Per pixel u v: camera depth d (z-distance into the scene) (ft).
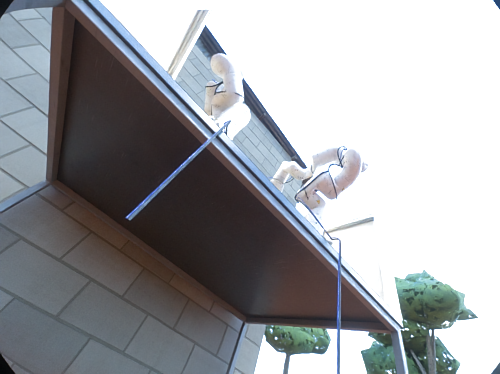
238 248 3.224
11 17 4.677
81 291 3.744
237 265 3.605
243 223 2.765
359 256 4.406
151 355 4.050
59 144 2.991
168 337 4.344
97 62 1.933
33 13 5.073
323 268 2.807
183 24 3.303
